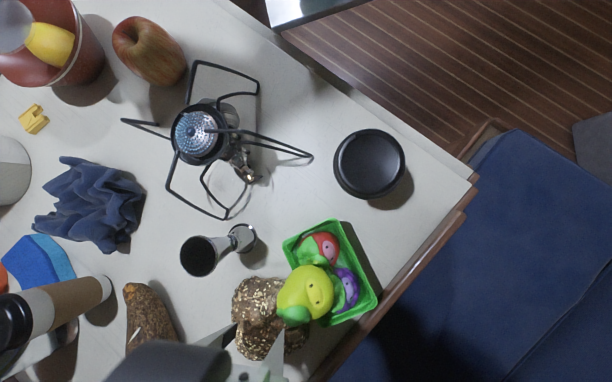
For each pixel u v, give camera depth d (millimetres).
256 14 780
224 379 122
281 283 289
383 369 530
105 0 348
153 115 333
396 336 527
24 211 367
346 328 289
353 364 541
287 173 302
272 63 307
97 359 344
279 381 148
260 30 338
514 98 923
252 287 289
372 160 183
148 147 334
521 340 489
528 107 915
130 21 266
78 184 301
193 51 325
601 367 398
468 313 510
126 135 340
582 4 891
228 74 316
